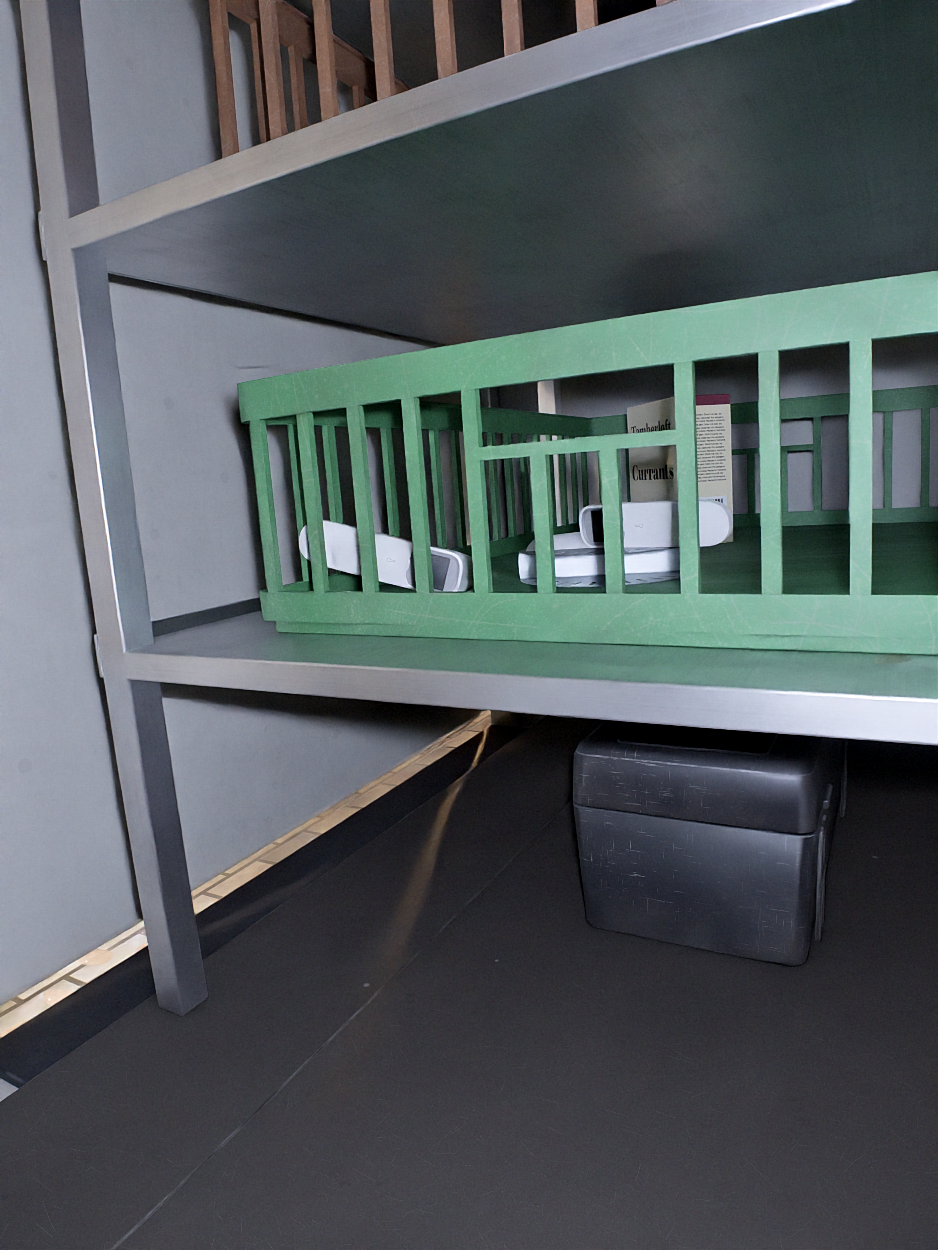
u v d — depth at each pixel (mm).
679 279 776
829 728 363
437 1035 608
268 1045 608
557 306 867
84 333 558
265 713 1028
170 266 609
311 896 838
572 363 461
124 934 1839
